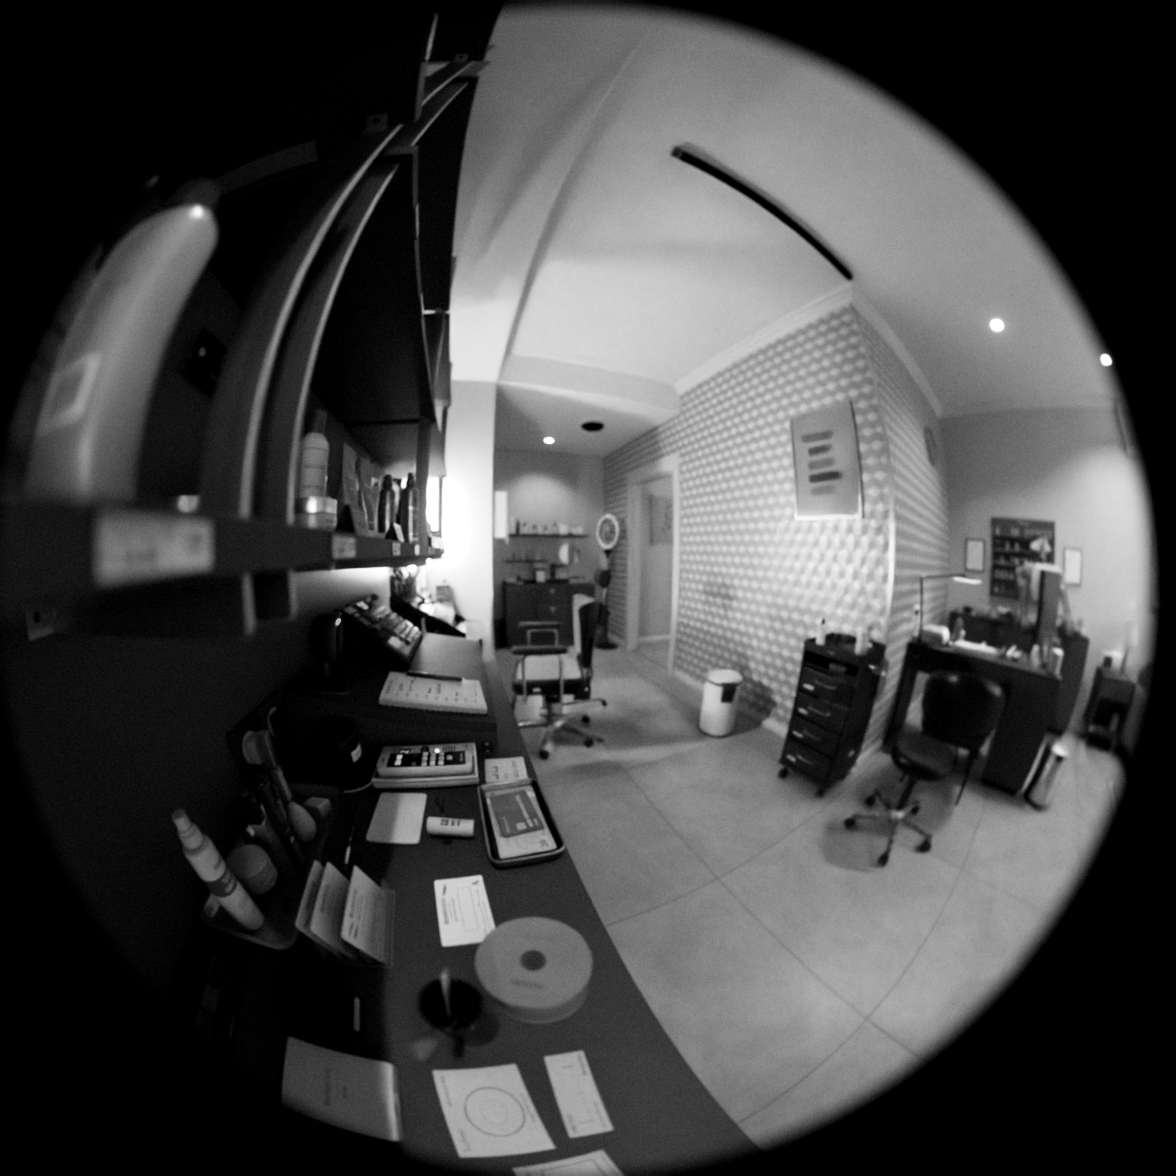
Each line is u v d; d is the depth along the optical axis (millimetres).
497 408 2911
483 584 2540
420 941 183
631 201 836
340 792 358
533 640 4319
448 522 2401
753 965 513
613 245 1165
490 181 575
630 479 4002
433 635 1054
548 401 2803
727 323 1744
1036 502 821
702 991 468
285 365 123
